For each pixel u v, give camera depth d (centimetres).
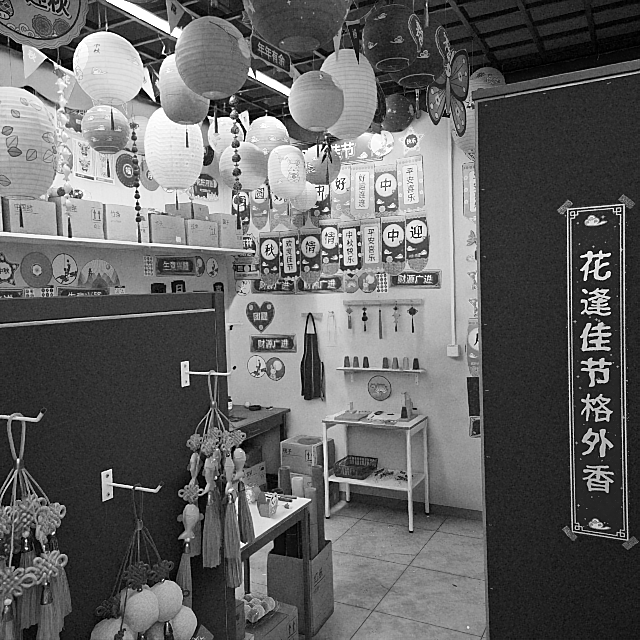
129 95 279.9
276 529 285.1
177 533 97.8
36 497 68.0
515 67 433.6
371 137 489.9
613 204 197.9
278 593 328.1
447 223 465.9
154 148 349.7
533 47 431.3
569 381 207.0
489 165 215.1
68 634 79.5
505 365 216.5
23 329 73.8
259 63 534.2
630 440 199.9
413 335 483.6
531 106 207.7
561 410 208.9
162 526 94.7
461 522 466.1
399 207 482.5
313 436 524.5
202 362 103.4
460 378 468.3
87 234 382.3
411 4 469.4
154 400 93.2
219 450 100.3
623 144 195.9
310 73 315.3
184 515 92.0
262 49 280.6
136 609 79.3
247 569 327.3
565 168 204.0
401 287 485.6
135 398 89.7
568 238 204.6
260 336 550.0
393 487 454.8
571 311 205.4
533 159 208.4
